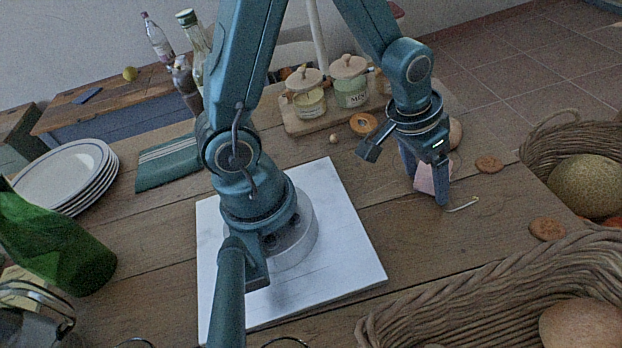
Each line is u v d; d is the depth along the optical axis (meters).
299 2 0.996
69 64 1.991
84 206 0.704
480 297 0.369
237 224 0.444
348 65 0.678
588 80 1.714
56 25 1.840
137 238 0.630
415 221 0.515
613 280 0.350
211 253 0.546
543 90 1.742
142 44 1.987
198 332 0.459
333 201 0.561
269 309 0.457
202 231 0.584
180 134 0.846
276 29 0.304
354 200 0.571
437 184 0.474
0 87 2.011
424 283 0.451
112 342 0.494
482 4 2.200
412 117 0.450
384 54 0.372
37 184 0.755
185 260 0.569
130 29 1.920
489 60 2.033
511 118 1.660
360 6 0.335
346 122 0.722
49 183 0.746
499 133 1.612
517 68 1.917
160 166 0.762
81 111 1.804
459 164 0.571
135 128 1.892
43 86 2.052
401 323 0.362
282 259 0.469
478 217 0.494
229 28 0.295
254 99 0.339
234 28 0.290
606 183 0.672
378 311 0.350
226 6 0.306
